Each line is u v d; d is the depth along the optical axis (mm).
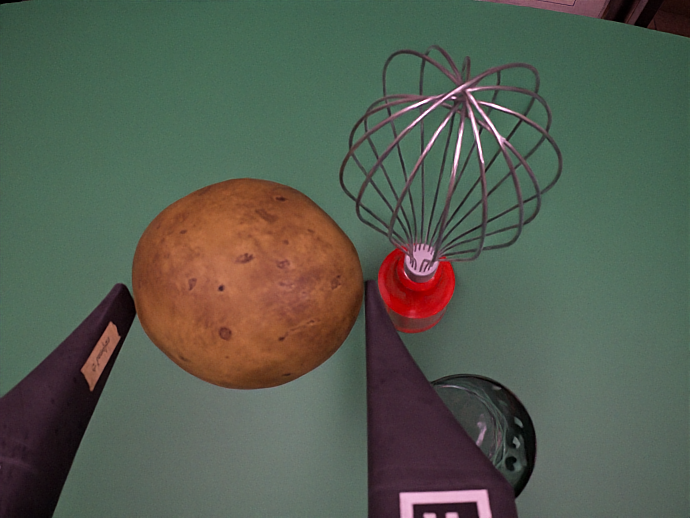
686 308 334
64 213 421
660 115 383
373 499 90
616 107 390
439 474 91
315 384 352
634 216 360
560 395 329
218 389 358
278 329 119
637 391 322
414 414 103
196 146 424
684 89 388
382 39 436
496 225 371
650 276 345
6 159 451
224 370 129
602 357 332
